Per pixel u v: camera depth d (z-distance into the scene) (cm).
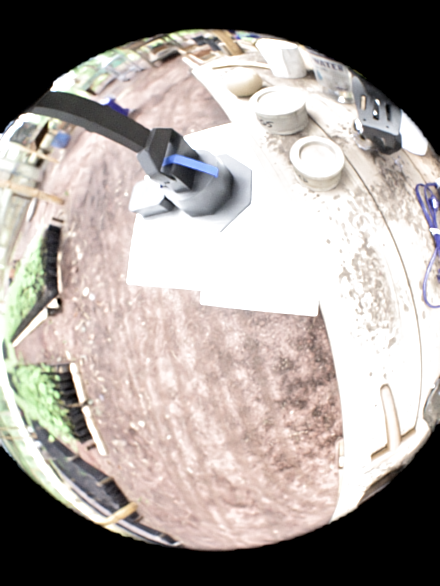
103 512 151.5
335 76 12.2
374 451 14.5
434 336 13.2
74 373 147.6
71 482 203.3
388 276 17.4
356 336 18.8
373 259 18.3
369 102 7.8
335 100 18.9
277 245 33.0
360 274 19.1
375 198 17.9
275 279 32.9
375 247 18.2
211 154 30.7
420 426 10.9
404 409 13.9
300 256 31.1
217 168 30.0
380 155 16.8
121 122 18.9
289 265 31.9
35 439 374.0
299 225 22.7
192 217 40.1
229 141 38.5
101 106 15.6
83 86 233.8
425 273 14.6
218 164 30.7
